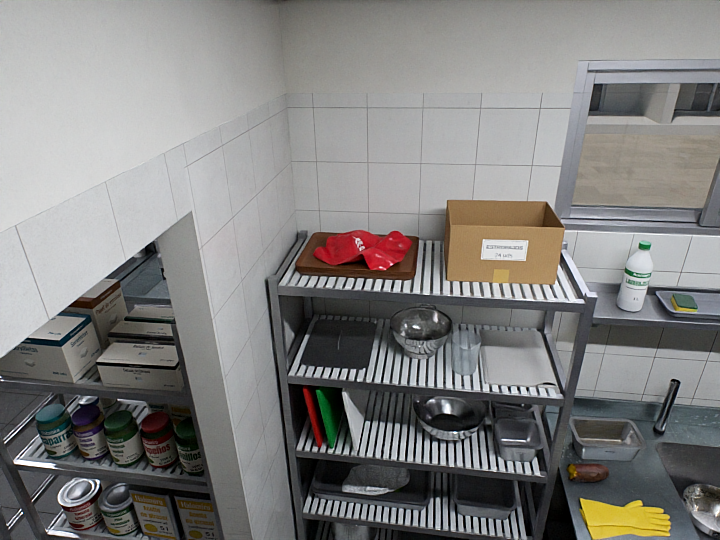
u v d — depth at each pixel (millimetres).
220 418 1436
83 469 1785
